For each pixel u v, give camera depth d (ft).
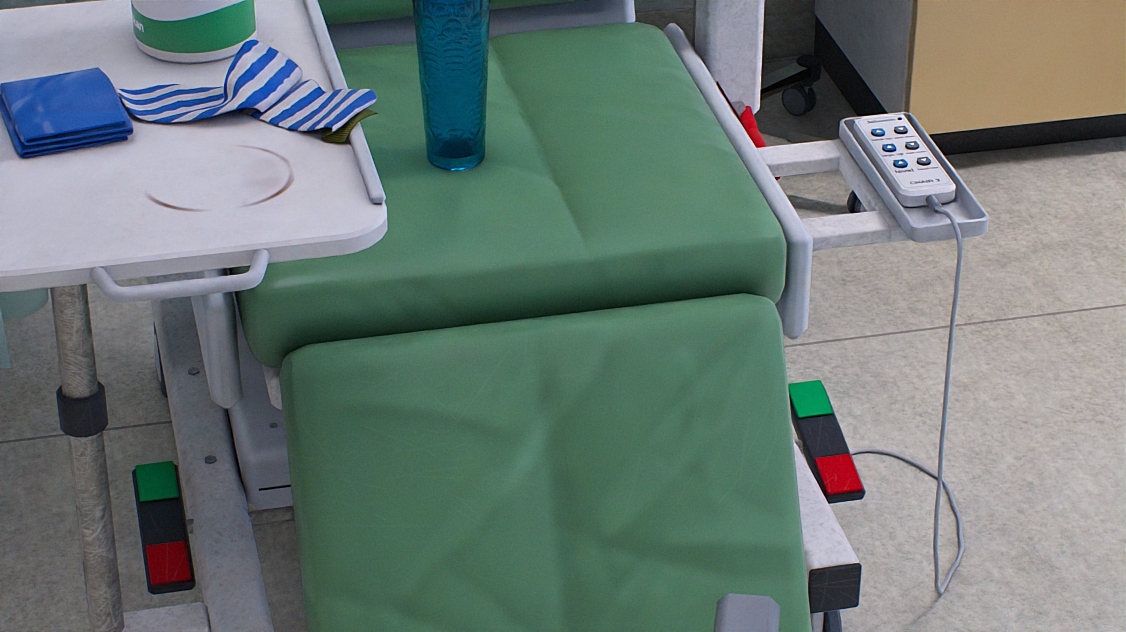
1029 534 9.805
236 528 8.787
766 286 8.342
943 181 8.765
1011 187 12.132
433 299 8.084
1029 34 11.912
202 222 6.333
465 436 7.955
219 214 6.367
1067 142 12.517
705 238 8.244
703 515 8.116
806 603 8.254
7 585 9.531
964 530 9.827
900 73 12.017
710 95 9.330
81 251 6.212
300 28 7.276
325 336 8.062
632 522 8.069
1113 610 9.409
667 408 8.077
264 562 9.652
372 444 7.907
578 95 8.992
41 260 6.176
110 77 7.012
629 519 8.066
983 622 9.350
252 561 8.653
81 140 6.640
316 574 7.935
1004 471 10.159
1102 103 12.198
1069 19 11.919
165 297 6.105
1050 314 11.163
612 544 8.061
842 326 11.078
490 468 7.973
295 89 6.890
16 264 6.160
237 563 8.620
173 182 6.507
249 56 6.862
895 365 10.815
